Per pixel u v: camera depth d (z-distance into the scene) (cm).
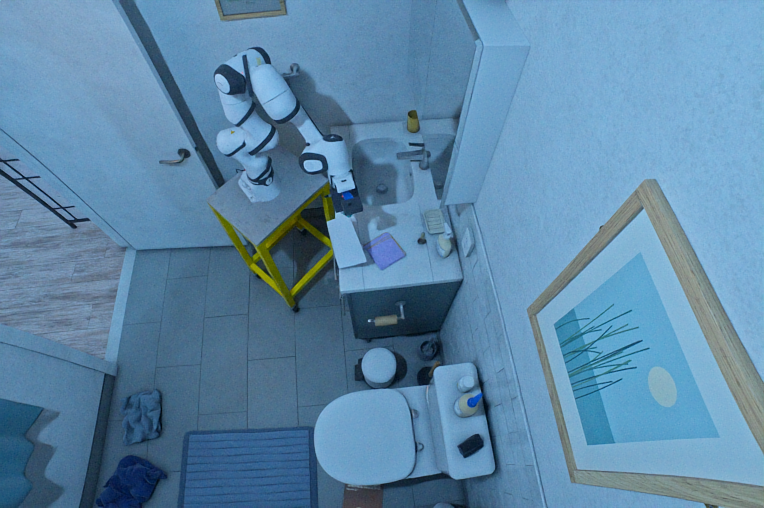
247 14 143.3
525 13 84.7
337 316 244.7
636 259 57.3
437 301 187.8
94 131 163.6
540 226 92.1
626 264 59.9
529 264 100.5
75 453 182.1
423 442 174.3
